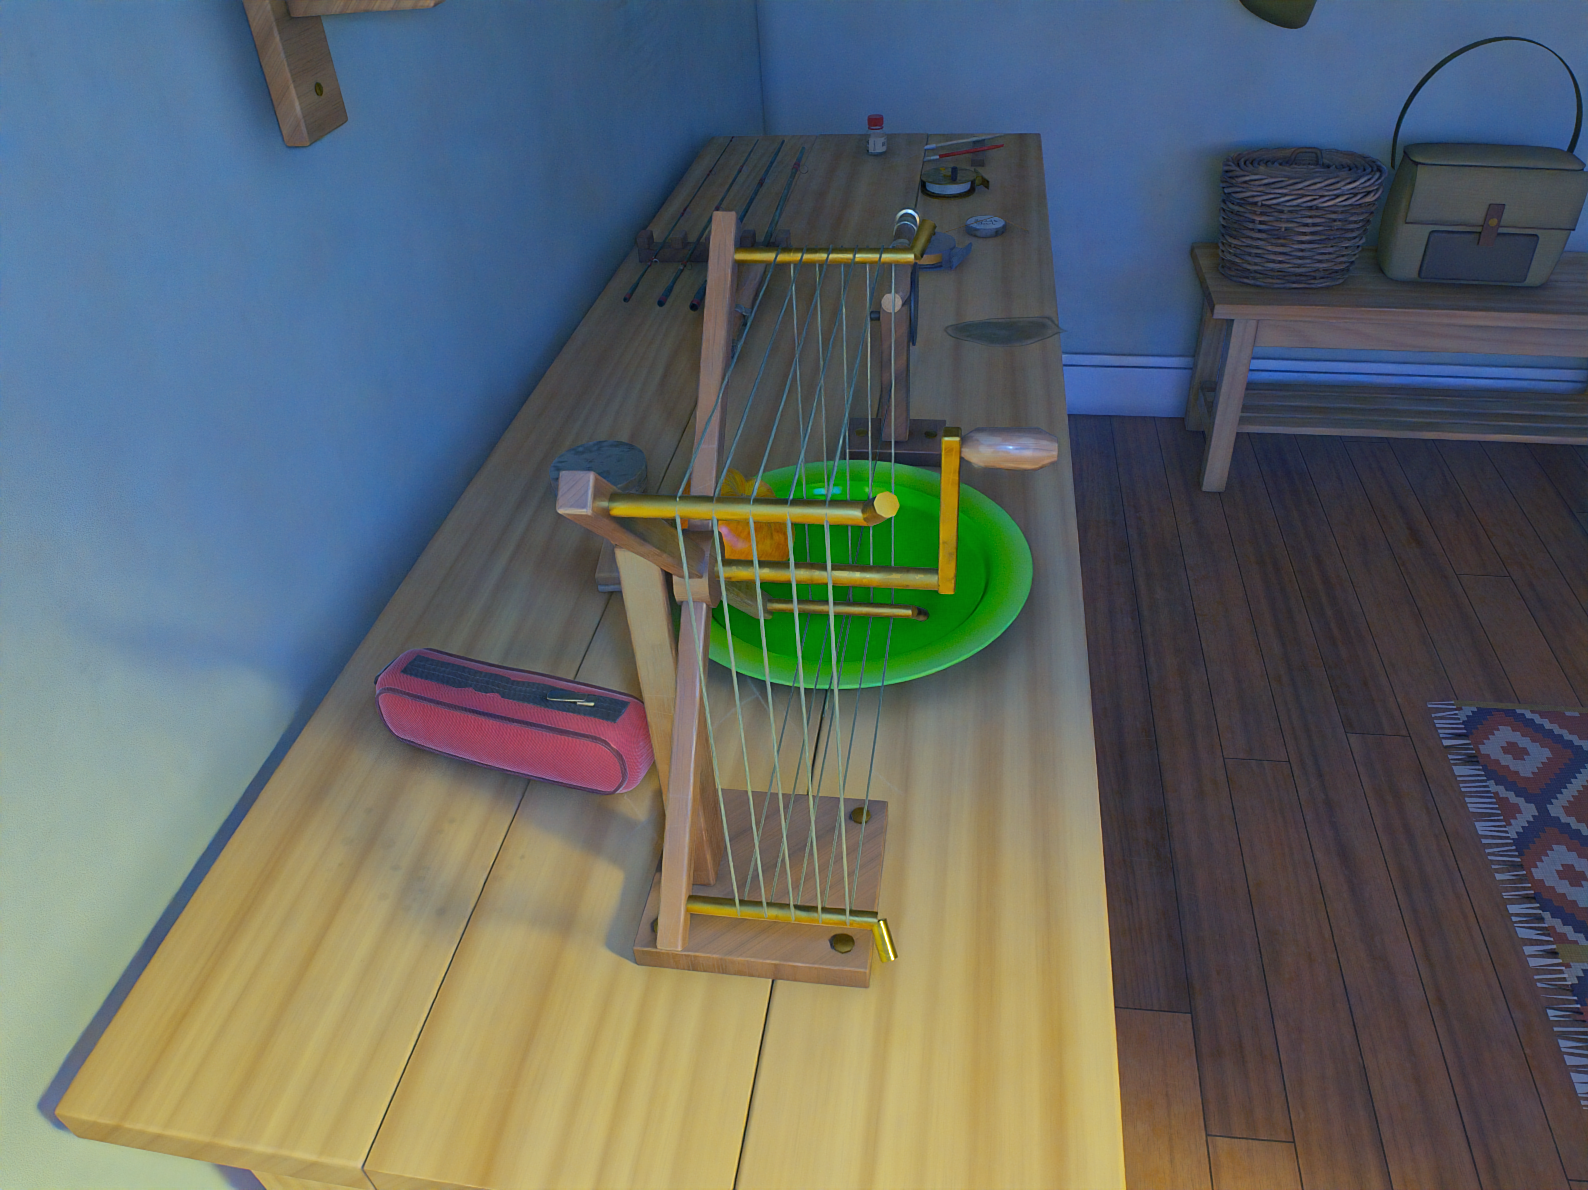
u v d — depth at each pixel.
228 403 0.726
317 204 0.812
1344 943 1.558
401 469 0.960
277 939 0.641
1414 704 1.919
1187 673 2.015
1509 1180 1.282
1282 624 2.106
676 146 1.762
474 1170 0.529
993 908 0.633
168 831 0.686
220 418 0.719
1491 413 2.407
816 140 1.816
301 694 0.827
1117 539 2.349
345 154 0.844
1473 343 2.181
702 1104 0.550
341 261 0.849
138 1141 0.561
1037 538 0.911
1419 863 1.656
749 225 1.518
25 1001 0.576
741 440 1.061
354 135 0.855
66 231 0.581
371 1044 0.585
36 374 0.568
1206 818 1.752
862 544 0.904
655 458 1.044
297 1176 0.553
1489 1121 1.341
